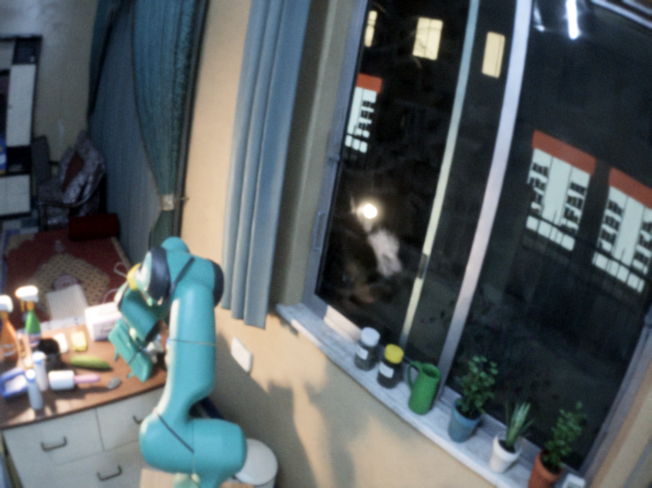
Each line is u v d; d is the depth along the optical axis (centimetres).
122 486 120.1
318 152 143.6
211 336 73.2
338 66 137.2
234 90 173.0
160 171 210.0
